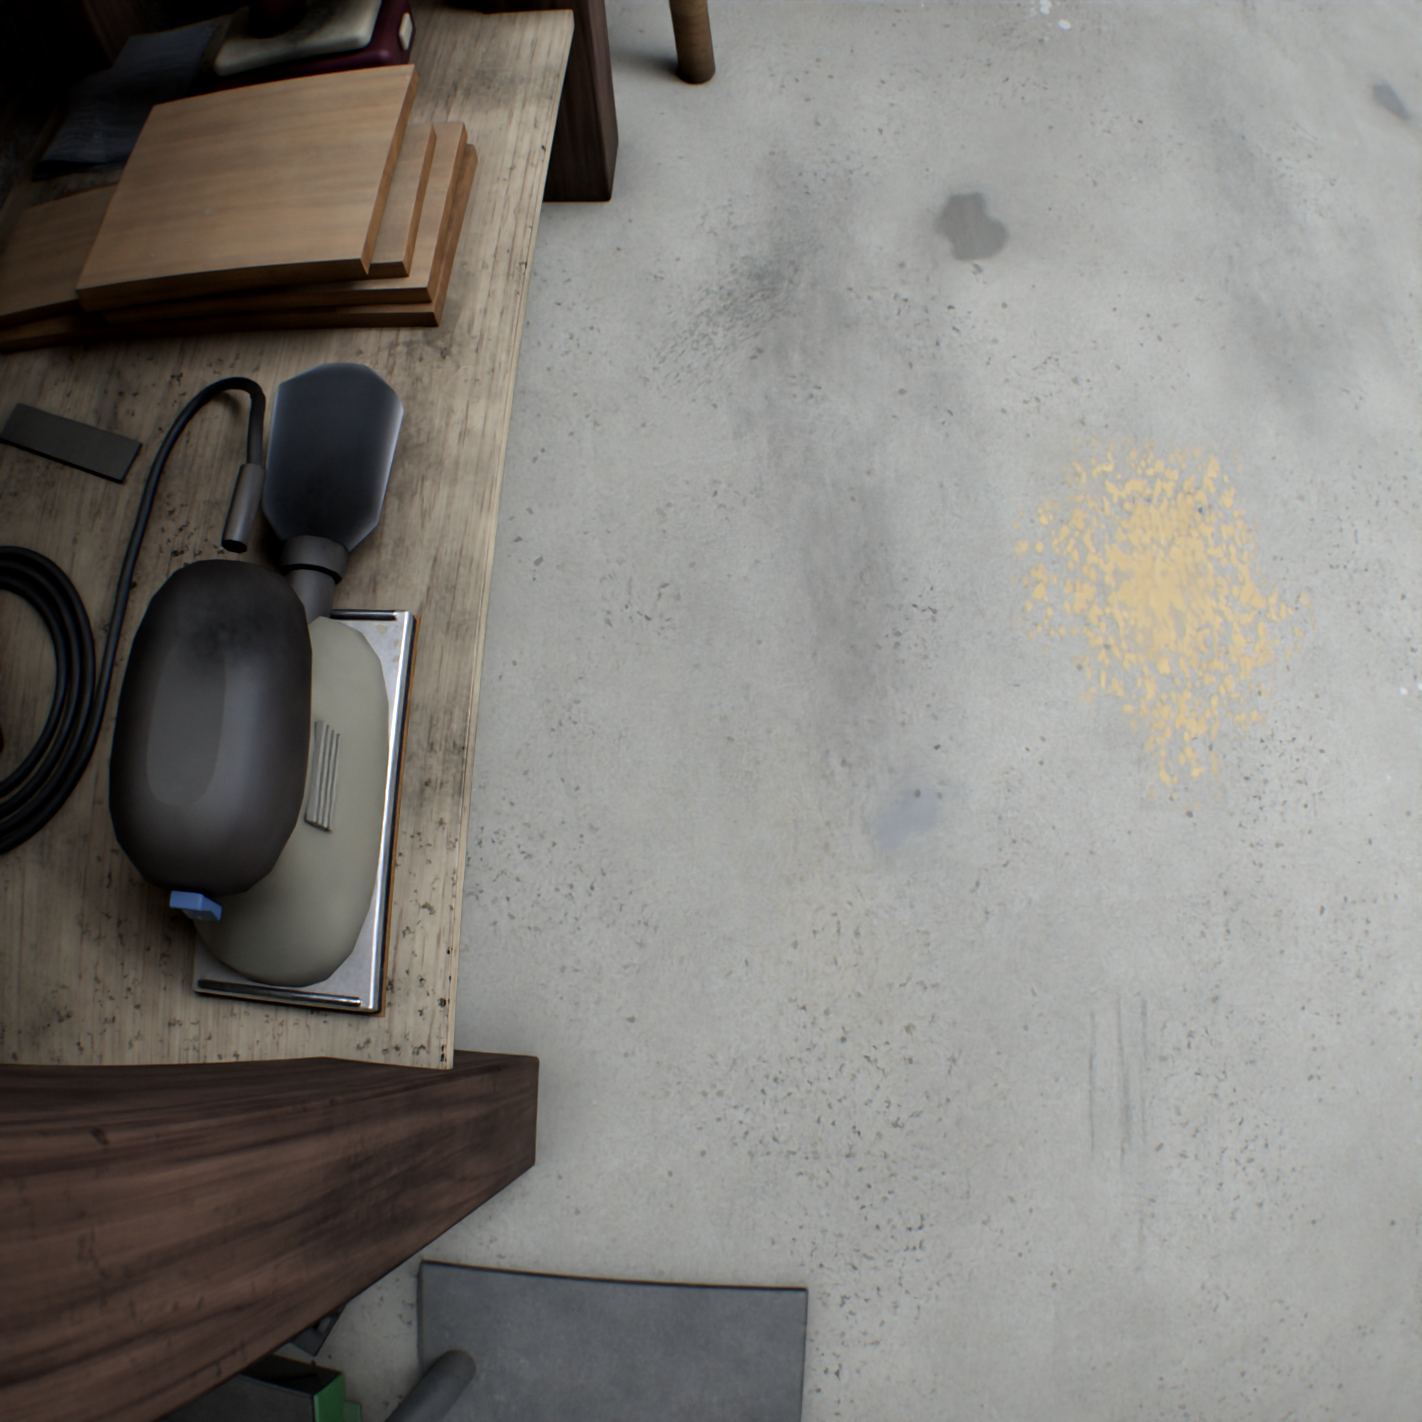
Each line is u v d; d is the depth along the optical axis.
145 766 0.396
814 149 0.890
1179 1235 0.679
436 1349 0.651
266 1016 0.507
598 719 0.768
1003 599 0.790
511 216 0.617
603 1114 0.704
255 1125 0.259
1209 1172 0.690
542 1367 0.649
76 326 0.589
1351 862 0.742
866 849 0.747
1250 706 0.771
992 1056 0.713
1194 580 0.794
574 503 0.807
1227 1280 0.669
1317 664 0.779
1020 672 0.777
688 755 0.762
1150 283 0.859
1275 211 0.885
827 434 0.821
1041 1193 0.689
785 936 0.733
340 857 0.474
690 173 0.883
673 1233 0.685
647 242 0.864
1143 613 0.786
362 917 0.498
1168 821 0.751
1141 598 0.789
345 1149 0.329
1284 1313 0.659
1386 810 0.751
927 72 0.916
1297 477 0.817
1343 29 0.972
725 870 0.744
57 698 0.540
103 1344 0.164
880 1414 0.651
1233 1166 0.690
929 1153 0.697
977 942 0.731
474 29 0.661
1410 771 0.758
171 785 0.394
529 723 0.768
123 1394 0.165
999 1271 0.676
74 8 0.565
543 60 0.651
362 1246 0.339
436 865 0.526
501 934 0.733
